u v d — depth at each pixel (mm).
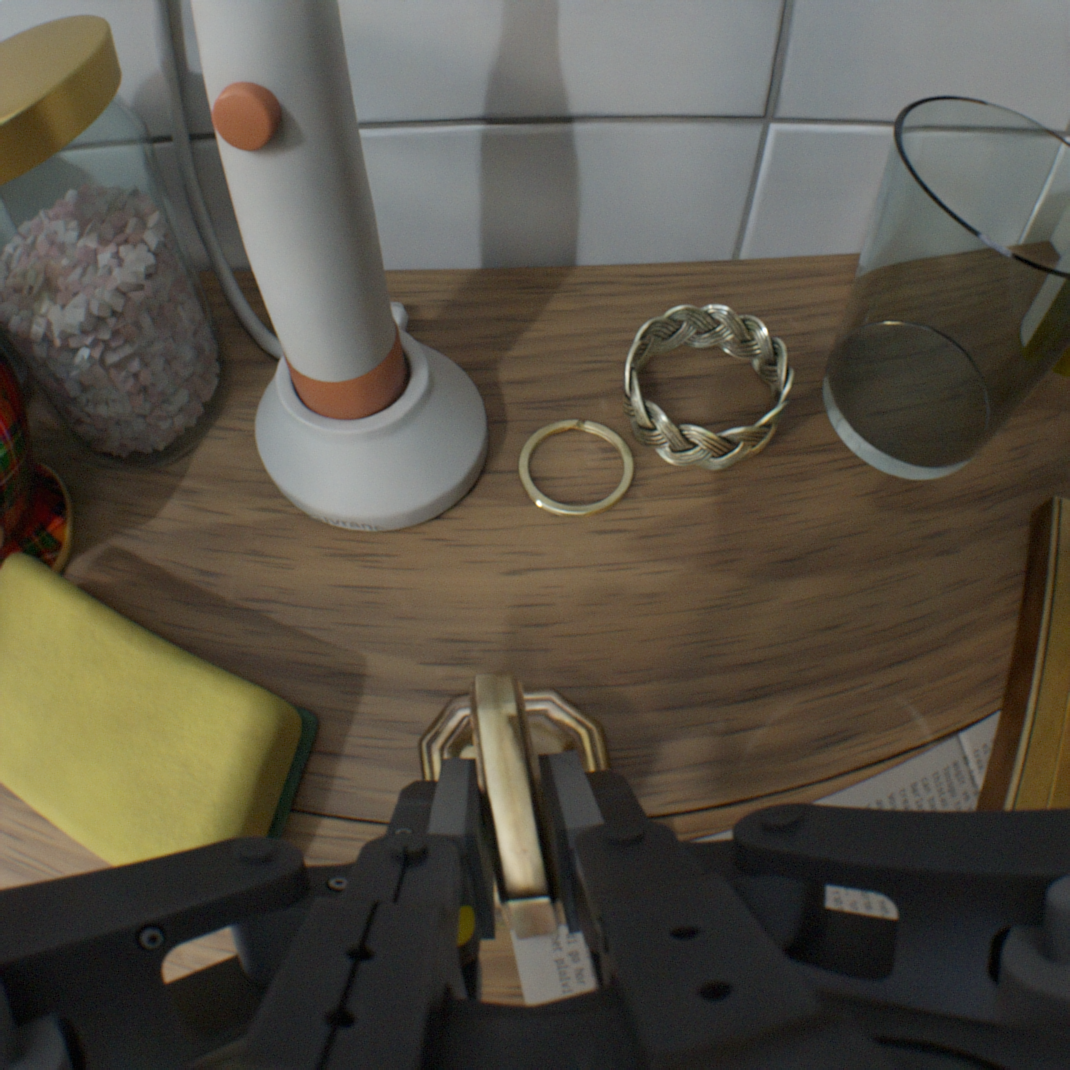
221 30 96
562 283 244
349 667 133
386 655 137
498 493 178
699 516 173
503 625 147
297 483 159
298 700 123
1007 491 168
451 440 169
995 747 100
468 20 192
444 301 235
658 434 183
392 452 158
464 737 116
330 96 112
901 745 110
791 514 171
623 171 229
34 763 70
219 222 230
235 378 203
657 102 213
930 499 170
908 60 207
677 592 154
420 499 161
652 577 158
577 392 207
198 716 92
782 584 154
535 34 196
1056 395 196
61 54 124
